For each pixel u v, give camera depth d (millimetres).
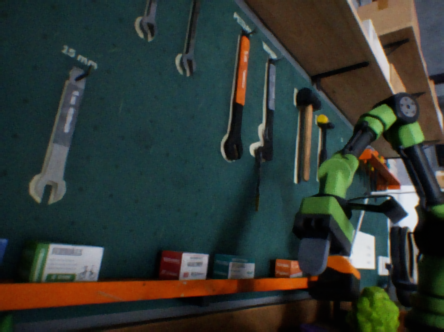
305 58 1096
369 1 2099
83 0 473
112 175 491
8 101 387
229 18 769
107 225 478
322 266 409
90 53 476
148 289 412
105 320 490
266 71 894
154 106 566
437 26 3716
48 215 413
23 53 403
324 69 1147
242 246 745
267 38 912
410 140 569
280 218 898
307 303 984
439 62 4359
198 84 663
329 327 956
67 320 446
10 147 385
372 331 840
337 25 920
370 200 1675
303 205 467
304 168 971
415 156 575
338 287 415
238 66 767
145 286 408
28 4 412
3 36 387
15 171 387
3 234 373
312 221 440
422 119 2289
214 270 619
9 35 392
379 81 1180
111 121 496
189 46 628
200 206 642
